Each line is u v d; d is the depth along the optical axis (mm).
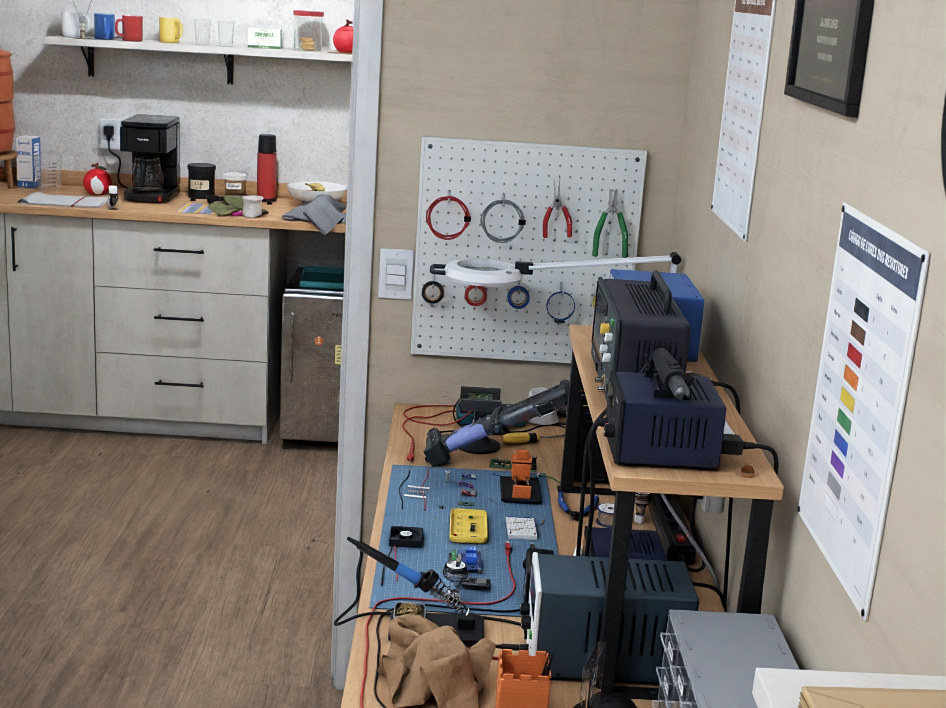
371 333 3025
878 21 1549
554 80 2854
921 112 1386
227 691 3246
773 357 1967
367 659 1909
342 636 3244
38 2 4938
